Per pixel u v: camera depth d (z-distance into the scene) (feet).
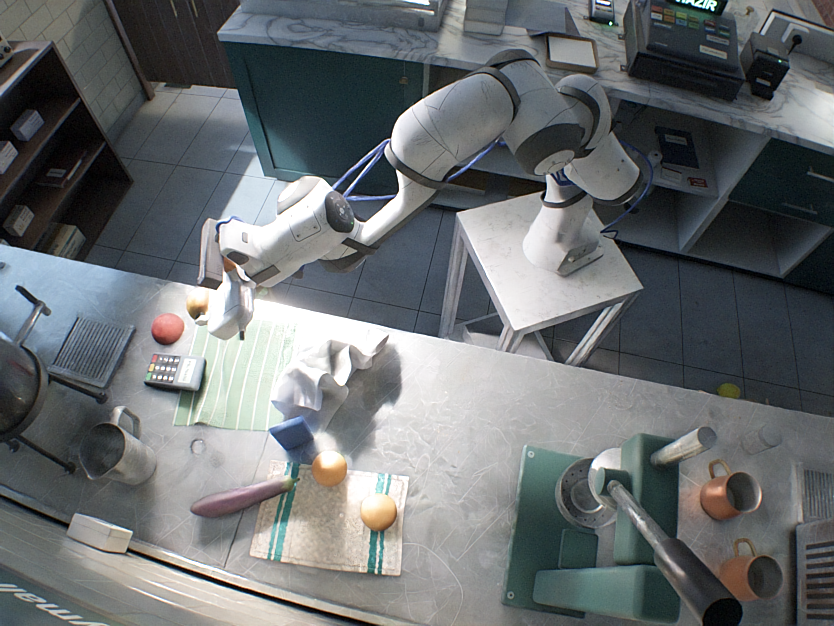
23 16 6.186
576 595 2.158
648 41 5.057
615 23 5.943
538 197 4.670
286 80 6.291
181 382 3.483
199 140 8.999
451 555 3.076
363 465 3.348
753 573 2.963
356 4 5.593
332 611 2.735
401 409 3.543
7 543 1.663
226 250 2.371
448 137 2.300
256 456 3.360
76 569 1.735
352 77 6.051
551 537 3.083
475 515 3.199
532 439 3.448
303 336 3.813
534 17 5.924
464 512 3.207
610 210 7.796
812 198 5.777
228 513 3.108
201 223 8.037
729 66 4.975
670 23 5.101
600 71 5.405
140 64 8.851
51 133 6.409
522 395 3.604
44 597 0.935
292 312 3.906
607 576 1.874
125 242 7.845
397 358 3.732
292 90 6.420
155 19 7.883
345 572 3.016
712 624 0.989
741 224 7.750
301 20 5.811
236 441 3.406
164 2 7.553
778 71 5.174
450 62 5.472
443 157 2.377
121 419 3.454
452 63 5.478
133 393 3.554
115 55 8.383
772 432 3.182
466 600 2.945
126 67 8.770
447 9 5.964
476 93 2.223
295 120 6.888
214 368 3.662
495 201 7.826
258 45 5.850
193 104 9.519
